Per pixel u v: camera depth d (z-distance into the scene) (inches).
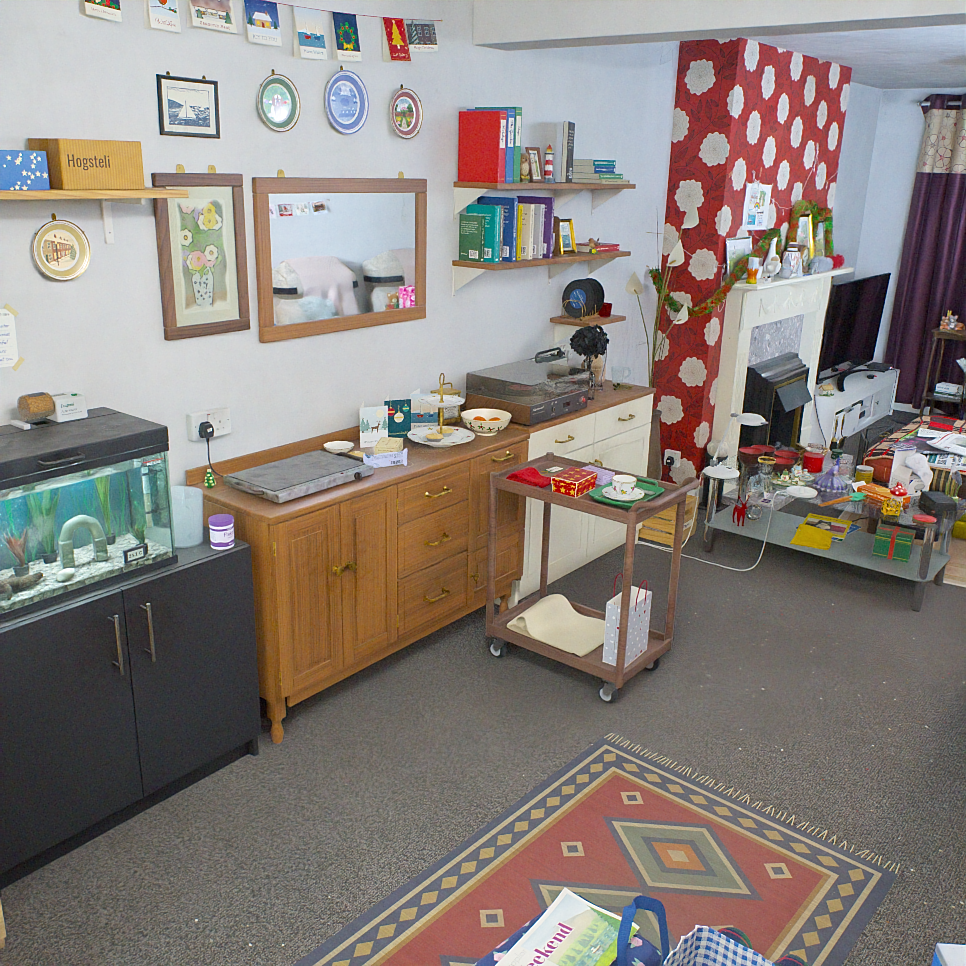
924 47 189.33
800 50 199.49
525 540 155.92
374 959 88.92
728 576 175.41
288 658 116.48
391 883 98.60
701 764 119.78
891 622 159.21
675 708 132.04
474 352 160.02
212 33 109.62
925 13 105.70
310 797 111.51
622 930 71.07
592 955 76.69
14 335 99.39
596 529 173.82
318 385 134.20
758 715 130.91
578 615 146.47
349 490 119.08
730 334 203.63
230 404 123.02
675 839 105.96
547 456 144.98
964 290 277.28
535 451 152.50
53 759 95.66
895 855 104.74
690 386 205.58
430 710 129.88
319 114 124.05
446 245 148.76
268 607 113.86
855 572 178.76
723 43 184.22
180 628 104.50
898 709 133.36
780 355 230.64
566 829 107.06
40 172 90.50
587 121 170.93
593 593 166.85
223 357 120.58
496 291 161.08
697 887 98.97
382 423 137.21
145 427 98.82
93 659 96.76
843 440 246.32
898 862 103.68
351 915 94.28
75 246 101.95
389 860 101.83
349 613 123.40
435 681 137.16
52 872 98.79
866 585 173.25
